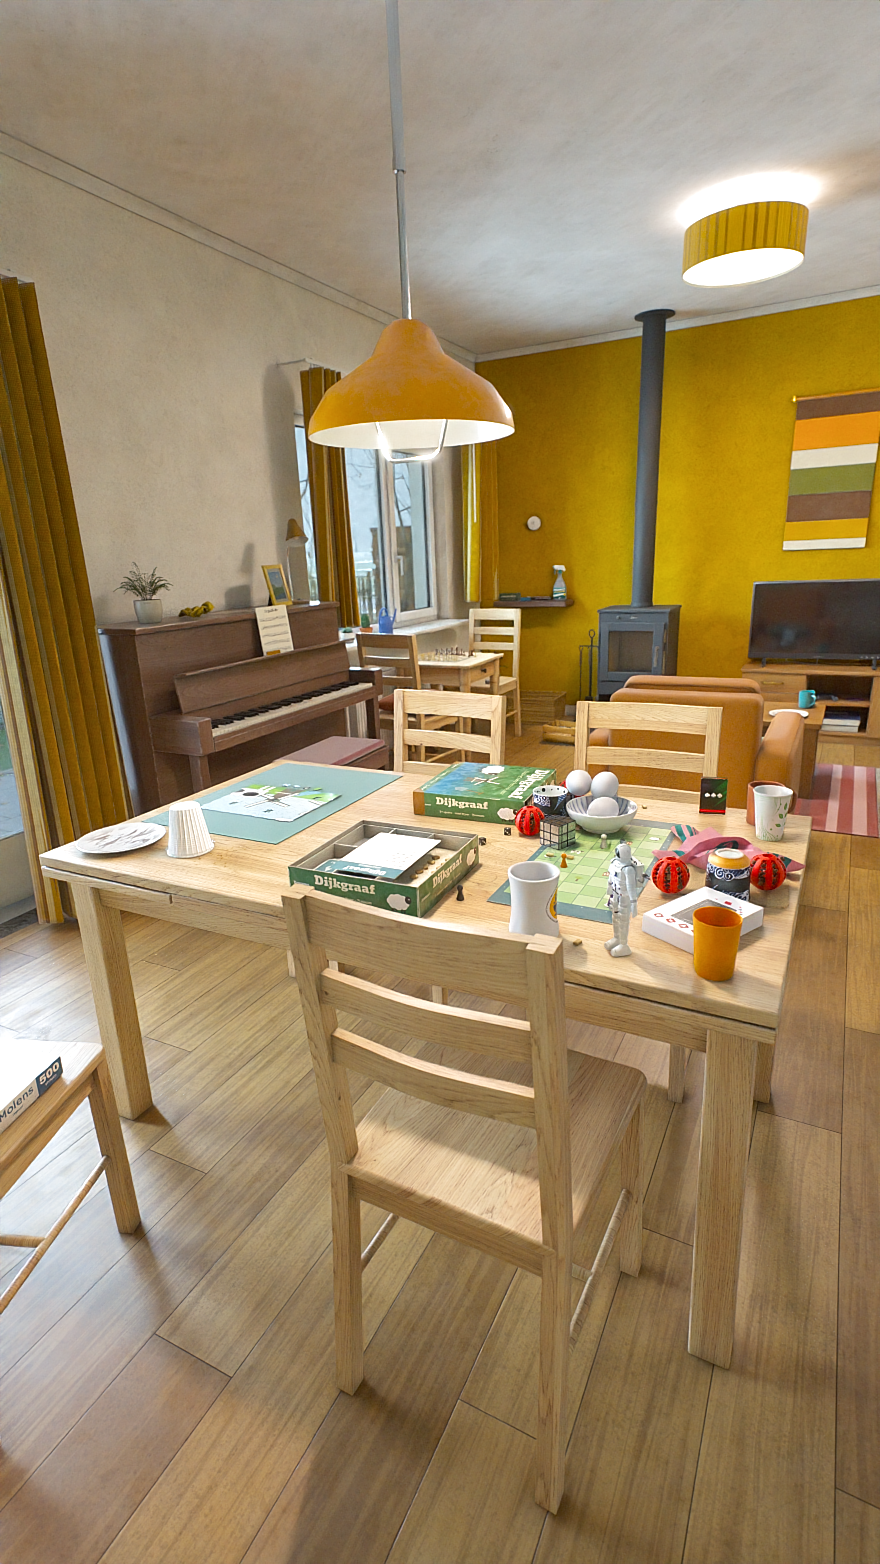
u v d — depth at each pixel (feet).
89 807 10.222
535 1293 5.027
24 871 11.027
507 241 12.600
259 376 13.165
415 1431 4.295
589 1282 4.333
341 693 12.937
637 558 18.427
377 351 4.932
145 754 10.649
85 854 5.956
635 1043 7.431
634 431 18.776
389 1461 4.166
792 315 16.755
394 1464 4.152
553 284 14.771
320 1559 3.795
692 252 11.624
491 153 9.800
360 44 7.647
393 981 8.651
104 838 6.230
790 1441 4.195
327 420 4.762
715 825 6.017
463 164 10.043
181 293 11.568
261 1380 4.586
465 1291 5.058
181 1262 5.355
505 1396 4.446
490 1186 3.959
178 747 10.319
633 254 13.438
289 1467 4.161
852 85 8.783
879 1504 3.932
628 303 16.179
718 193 11.257
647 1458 4.137
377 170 10.106
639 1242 5.074
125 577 10.564
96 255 10.300
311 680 12.990
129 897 5.965
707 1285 4.434
